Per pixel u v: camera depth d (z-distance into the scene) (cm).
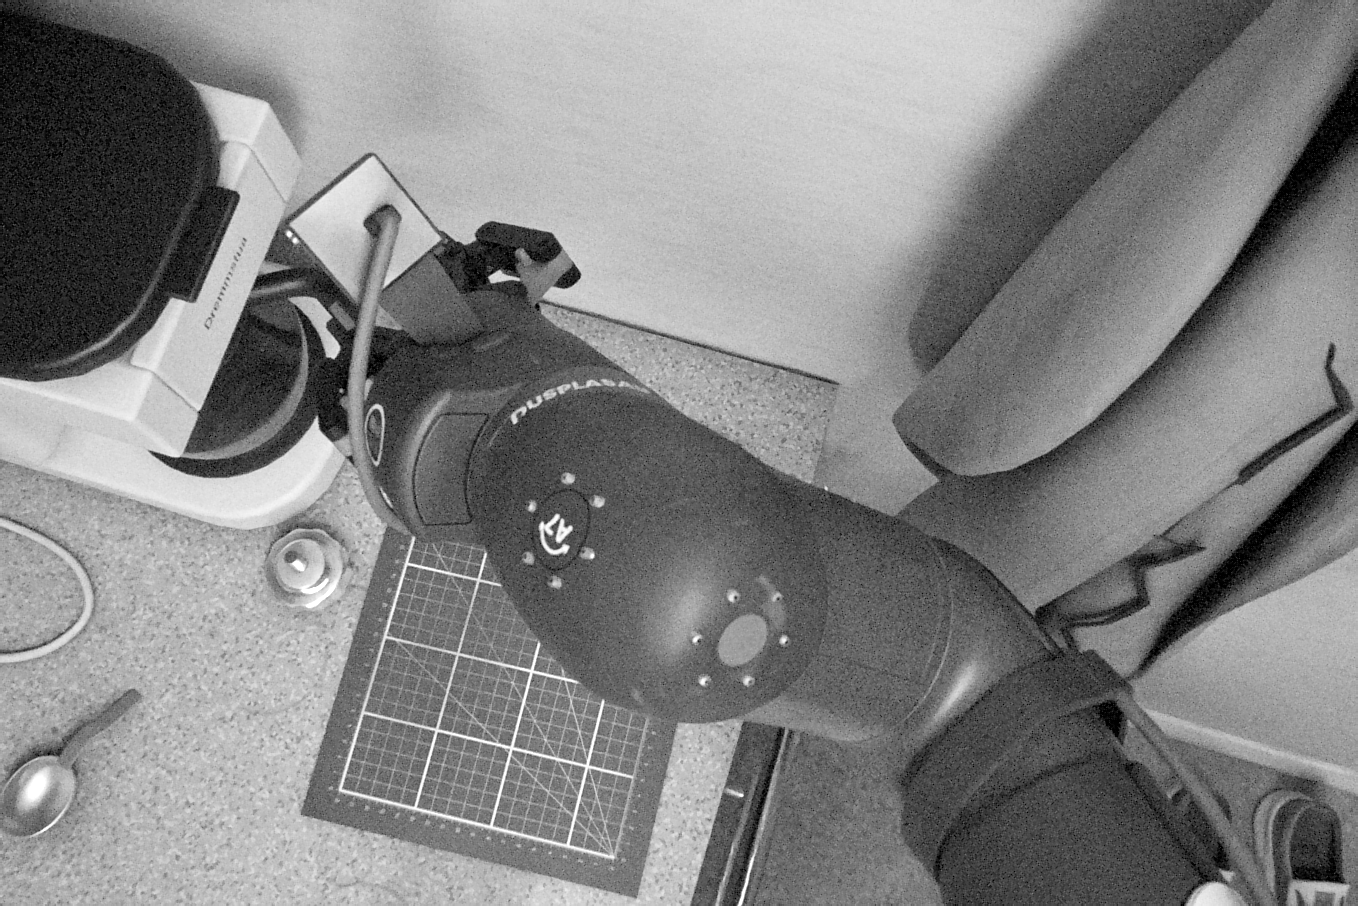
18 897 91.4
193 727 94.2
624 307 99.4
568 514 45.8
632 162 78.0
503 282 64.6
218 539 97.9
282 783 93.0
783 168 73.5
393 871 91.3
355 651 95.1
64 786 93.1
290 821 92.3
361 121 83.6
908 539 51.7
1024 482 63.1
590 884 90.4
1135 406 52.2
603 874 90.6
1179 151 43.1
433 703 94.0
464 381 52.3
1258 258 43.1
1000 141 64.9
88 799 93.1
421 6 69.2
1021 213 70.5
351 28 73.4
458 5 68.0
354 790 92.5
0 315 68.3
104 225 69.6
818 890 176.9
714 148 73.7
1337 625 119.1
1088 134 62.3
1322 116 38.0
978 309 82.4
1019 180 67.6
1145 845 45.4
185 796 93.0
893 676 49.7
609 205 84.2
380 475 53.8
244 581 97.0
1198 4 52.3
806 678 47.8
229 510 94.4
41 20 73.2
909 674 50.1
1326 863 172.4
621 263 92.0
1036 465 61.6
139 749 93.9
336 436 63.4
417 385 52.3
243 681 95.0
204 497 94.6
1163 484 54.5
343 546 97.5
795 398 99.8
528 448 48.7
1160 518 56.4
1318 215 40.0
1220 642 135.4
